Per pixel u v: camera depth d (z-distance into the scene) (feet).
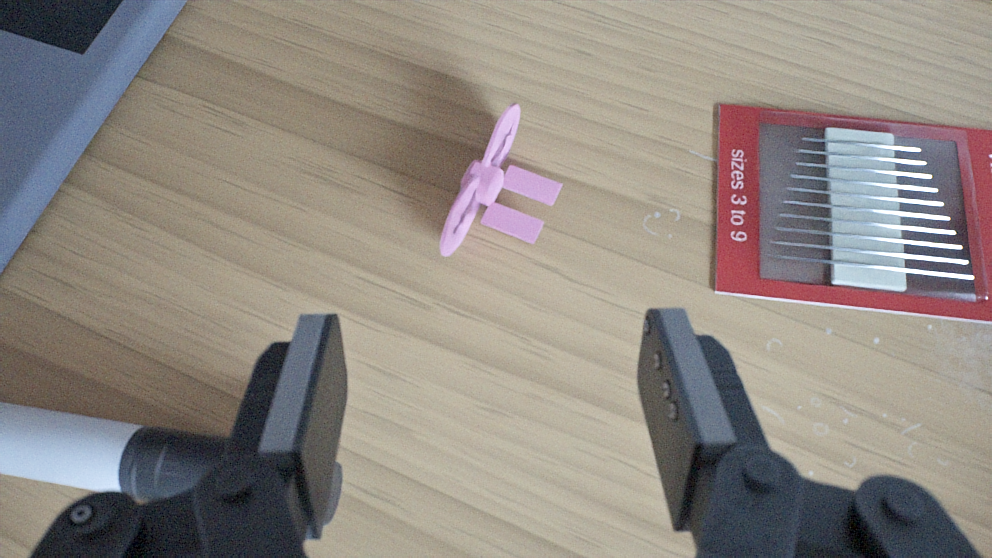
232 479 0.345
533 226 0.674
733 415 0.408
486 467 0.608
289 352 0.431
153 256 0.696
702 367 0.420
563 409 0.625
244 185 0.723
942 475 0.591
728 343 0.642
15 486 0.616
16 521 0.604
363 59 0.779
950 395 0.616
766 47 0.765
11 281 0.692
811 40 0.767
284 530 0.328
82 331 0.669
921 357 0.630
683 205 0.696
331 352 0.450
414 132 0.740
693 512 0.394
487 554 0.582
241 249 0.696
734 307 0.655
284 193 0.718
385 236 0.695
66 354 0.661
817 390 0.623
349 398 0.635
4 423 0.581
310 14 0.806
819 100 0.737
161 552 0.337
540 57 0.771
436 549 0.585
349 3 0.810
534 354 0.645
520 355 0.645
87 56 0.739
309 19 0.803
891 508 0.331
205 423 0.631
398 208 0.707
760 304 0.655
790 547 0.320
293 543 0.322
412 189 0.714
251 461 0.360
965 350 0.631
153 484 0.560
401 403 0.632
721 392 0.422
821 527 0.348
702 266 0.671
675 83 0.752
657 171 0.712
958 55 0.753
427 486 0.604
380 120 0.747
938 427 0.606
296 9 0.810
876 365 0.629
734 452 0.364
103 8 0.763
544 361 0.642
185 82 0.776
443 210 0.704
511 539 0.585
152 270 0.691
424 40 0.785
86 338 0.666
